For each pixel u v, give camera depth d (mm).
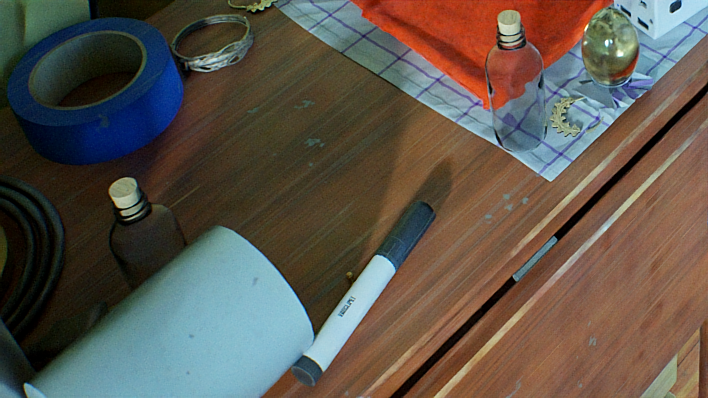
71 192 752
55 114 752
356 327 669
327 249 711
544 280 718
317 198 742
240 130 788
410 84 816
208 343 574
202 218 733
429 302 681
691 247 893
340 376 646
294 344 614
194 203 742
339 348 650
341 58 839
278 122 793
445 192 742
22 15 881
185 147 778
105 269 706
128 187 613
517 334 709
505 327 696
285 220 729
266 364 599
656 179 782
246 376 590
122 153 773
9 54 886
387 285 690
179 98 807
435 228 721
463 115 792
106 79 830
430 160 763
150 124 778
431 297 683
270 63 837
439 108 797
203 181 755
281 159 768
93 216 737
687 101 822
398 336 664
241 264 596
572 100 796
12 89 770
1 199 741
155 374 557
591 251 746
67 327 655
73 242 722
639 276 831
